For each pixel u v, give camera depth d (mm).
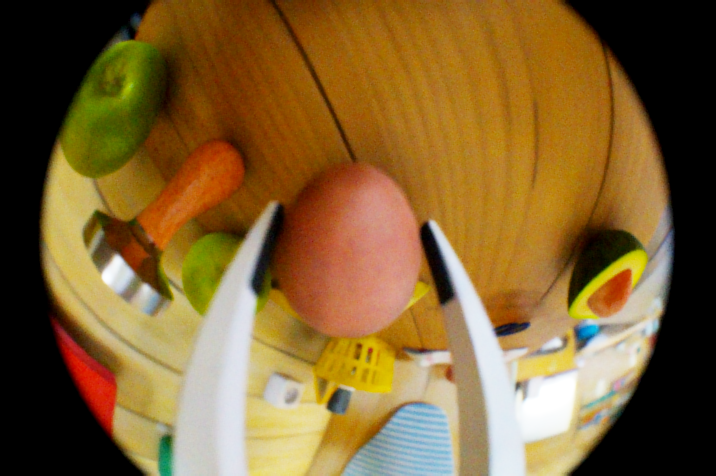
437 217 82
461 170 61
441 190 71
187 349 153
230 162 71
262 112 65
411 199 80
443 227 85
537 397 666
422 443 251
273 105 62
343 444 322
